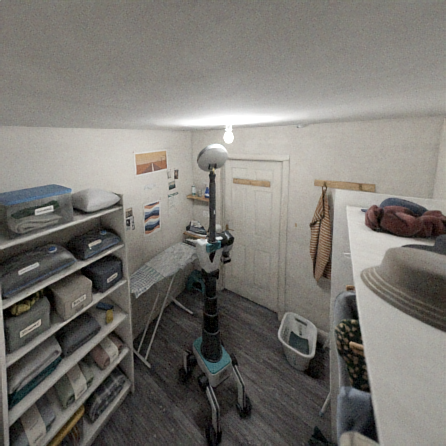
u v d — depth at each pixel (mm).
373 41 290
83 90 497
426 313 549
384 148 1834
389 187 1843
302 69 388
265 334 2400
